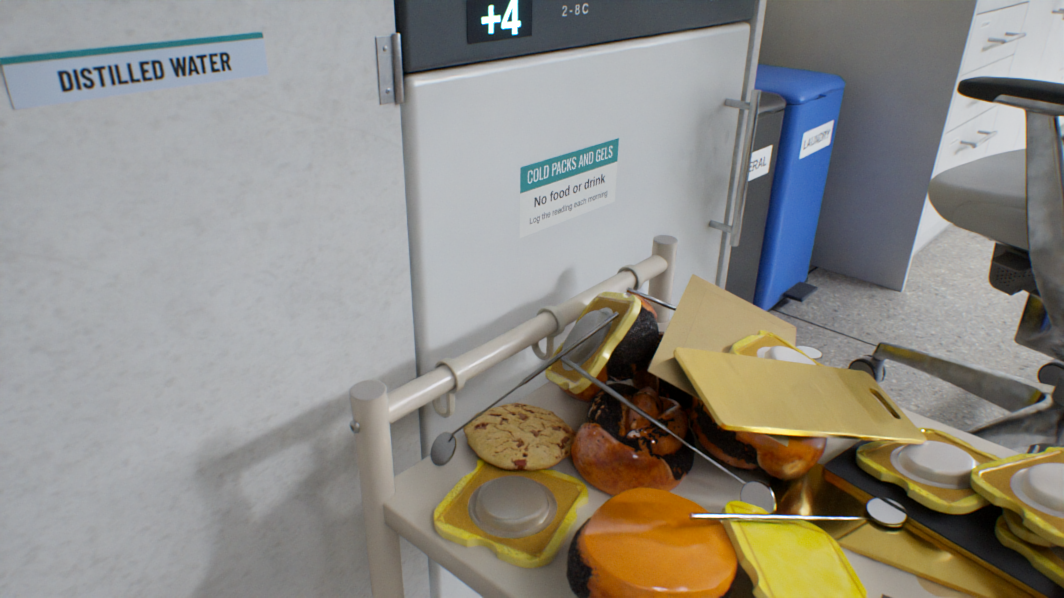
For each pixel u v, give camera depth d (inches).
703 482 22.71
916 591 19.13
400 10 21.75
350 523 26.85
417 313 26.33
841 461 23.16
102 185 17.21
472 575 19.69
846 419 21.99
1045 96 36.07
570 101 28.37
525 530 20.48
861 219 80.57
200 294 19.84
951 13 68.83
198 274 19.62
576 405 26.17
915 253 89.32
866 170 78.55
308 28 19.69
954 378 56.57
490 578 19.27
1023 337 46.72
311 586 26.40
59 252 16.98
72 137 16.44
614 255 34.00
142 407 19.64
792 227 72.72
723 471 23.18
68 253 17.13
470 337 28.45
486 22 24.06
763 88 66.40
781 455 21.31
